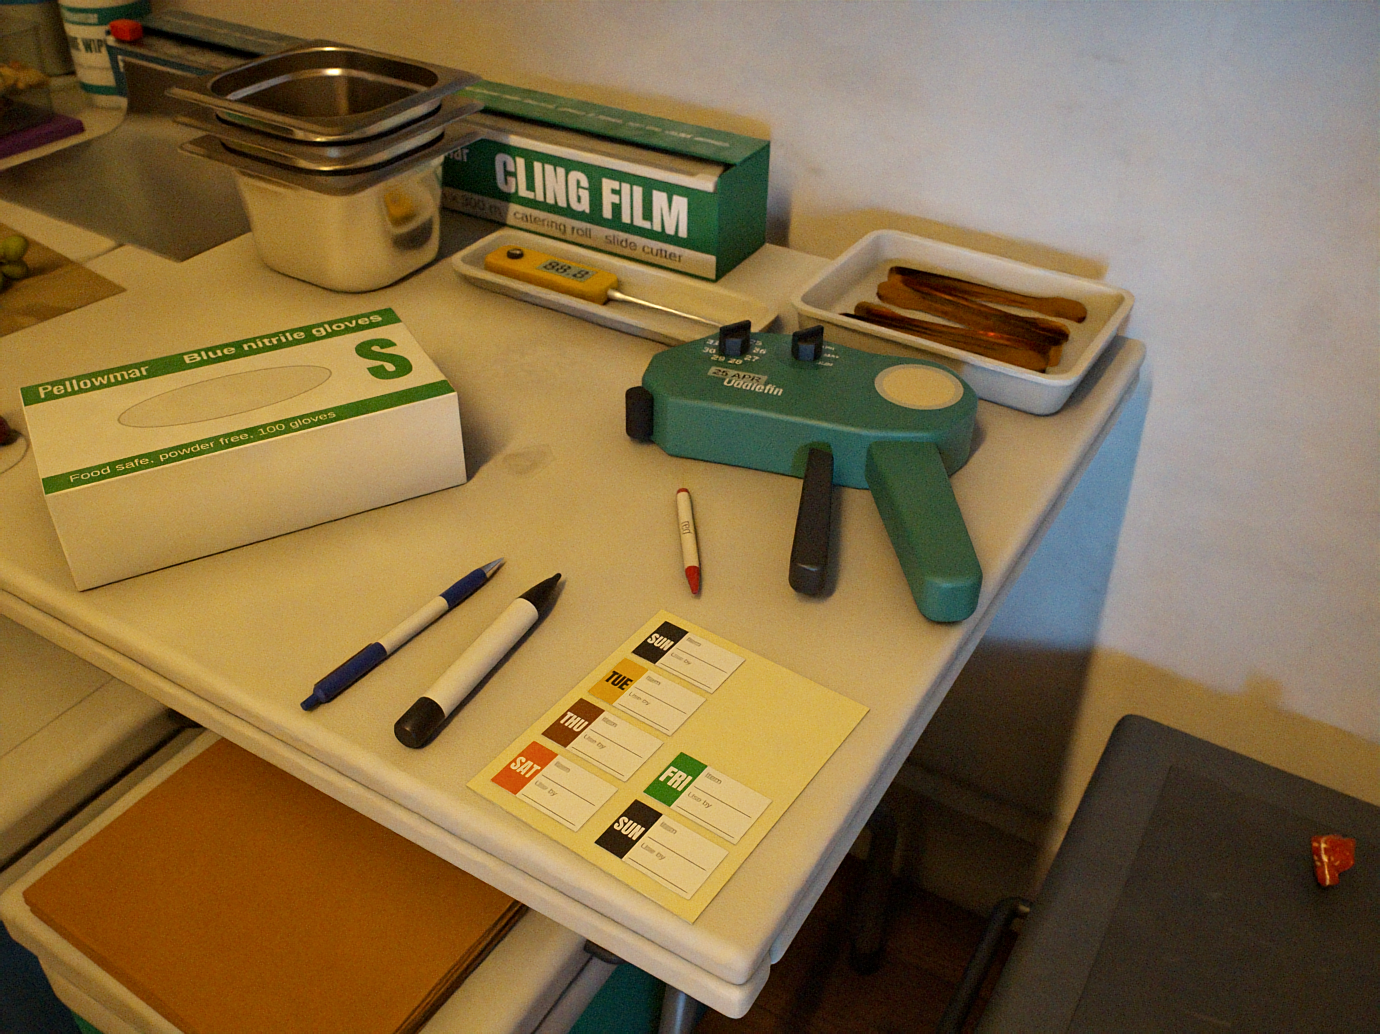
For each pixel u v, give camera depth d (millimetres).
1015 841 1303
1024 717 1234
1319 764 1085
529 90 1078
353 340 767
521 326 921
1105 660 1148
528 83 1159
